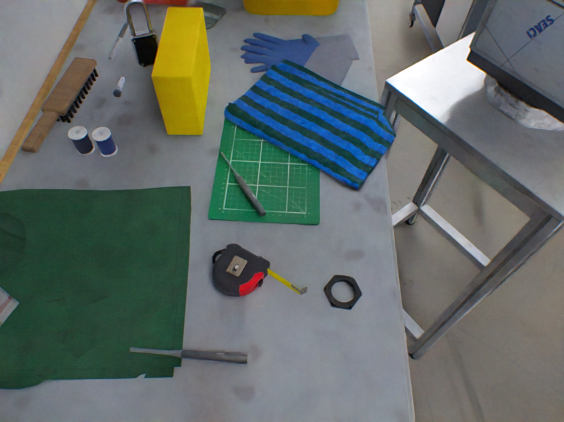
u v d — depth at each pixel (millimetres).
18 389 527
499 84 812
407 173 1892
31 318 572
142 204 656
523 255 813
